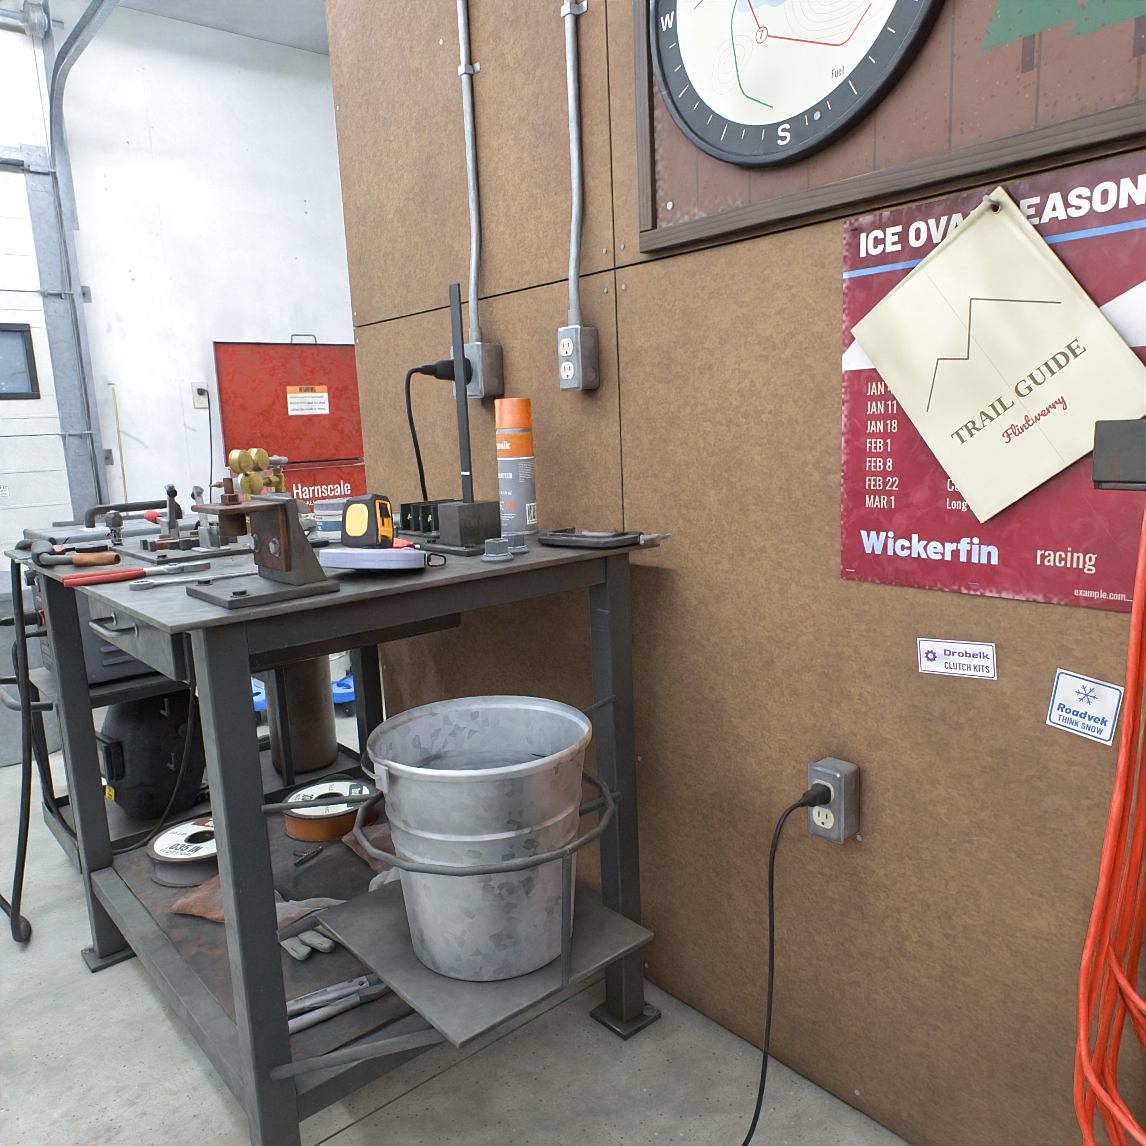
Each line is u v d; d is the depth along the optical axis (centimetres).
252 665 130.6
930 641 116.4
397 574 124.2
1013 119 99.2
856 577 123.2
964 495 108.9
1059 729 105.8
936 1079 125.5
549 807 97.9
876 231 113.8
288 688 240.7
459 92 174.4
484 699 117.9
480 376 173.7
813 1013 140.6
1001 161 99.7
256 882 110.7
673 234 136.5
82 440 358.9
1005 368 103.2
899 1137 131.9
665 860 161.6
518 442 158.6
